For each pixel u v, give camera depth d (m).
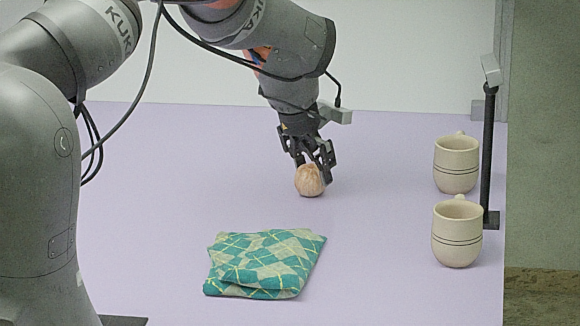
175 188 2.473
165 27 2.790
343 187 2.455
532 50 3.488
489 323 1.995
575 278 3.795
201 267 2.185
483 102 2.732
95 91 2.896
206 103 2.864
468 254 2.133
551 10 3.423
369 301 2.066
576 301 3.776
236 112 2.818
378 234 2.275
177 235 2.294
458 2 2.650
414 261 2.182
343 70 2.770
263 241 2.192
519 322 3.680
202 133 2.716
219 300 2.083
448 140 2.424
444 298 2.068
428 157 2.571
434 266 2.164
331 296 2.084
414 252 2.211
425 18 2.680
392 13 2.687
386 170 2.520
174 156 2.611
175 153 2.625
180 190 2.464
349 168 2.533
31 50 1.698
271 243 2.184
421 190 2.433
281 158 2.586
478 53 2.698
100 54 1.732
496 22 2.617
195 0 1.890
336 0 2.694
